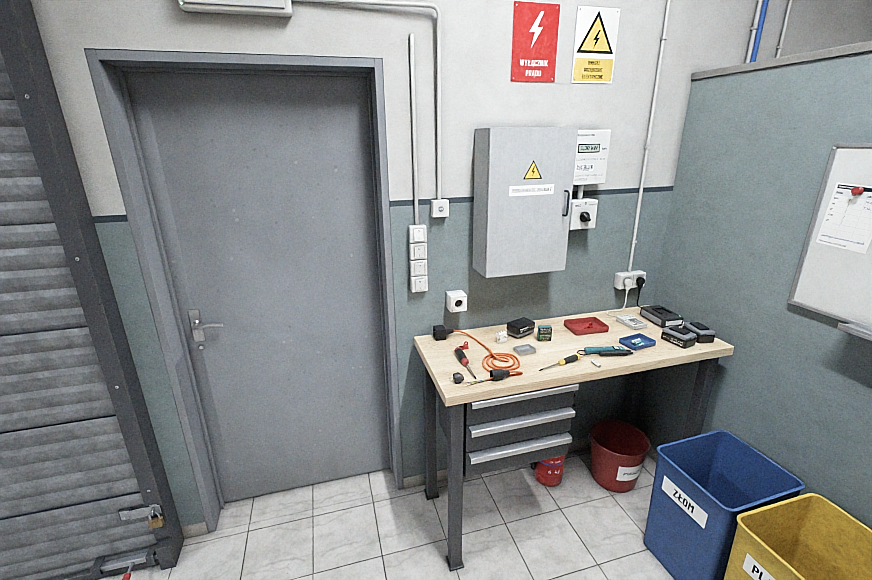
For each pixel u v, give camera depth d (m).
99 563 1.741
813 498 1.505
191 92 1.546
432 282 1.875
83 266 1.402
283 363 1.977
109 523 1.730
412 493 2.182
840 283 1.418
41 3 1.246
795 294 1.558
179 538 1.891
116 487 1.699
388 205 1.715
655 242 2.137
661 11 1.761
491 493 2.172
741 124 1.702
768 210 1.634
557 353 1.745
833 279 1.436
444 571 1.784
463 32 1.581
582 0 1.661
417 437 2.126
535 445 1.647
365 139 1.759
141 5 1.308
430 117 1.647
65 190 1.322
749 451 1.739
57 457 1.601
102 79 1.342
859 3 2.010
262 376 1.970
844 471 1.474
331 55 1.489
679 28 1.806
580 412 2.378
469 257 1.885
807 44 2.005
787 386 1.631
